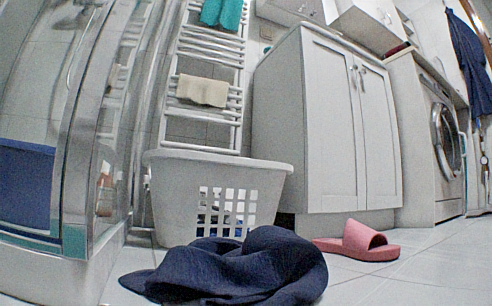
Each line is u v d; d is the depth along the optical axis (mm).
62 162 172
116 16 208
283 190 849
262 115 1080
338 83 891
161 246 564
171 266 256
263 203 638
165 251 511
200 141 1056
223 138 1106
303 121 788
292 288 242
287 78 911
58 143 172
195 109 969
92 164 185
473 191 1334
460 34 1371
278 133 930
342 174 811
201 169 563
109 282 252
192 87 951
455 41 1401
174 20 1093
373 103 980
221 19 1066
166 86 937
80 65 191
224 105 1009
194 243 379
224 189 589
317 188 741
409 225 919
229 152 999
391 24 1507
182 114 937
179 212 542
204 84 988
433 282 245
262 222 638
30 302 121
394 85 1081
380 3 1608
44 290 132
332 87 869
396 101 1069
